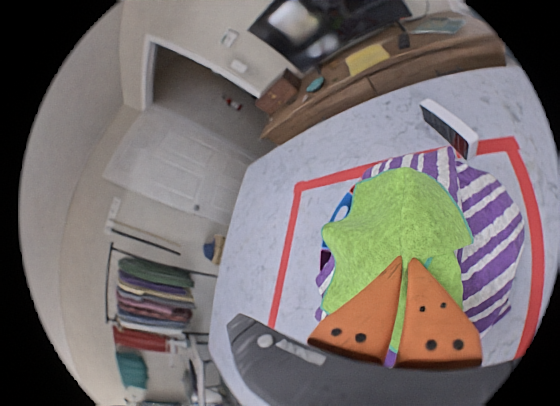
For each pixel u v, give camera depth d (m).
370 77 0.427
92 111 0.451
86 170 0.669
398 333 0.104
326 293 0.209
